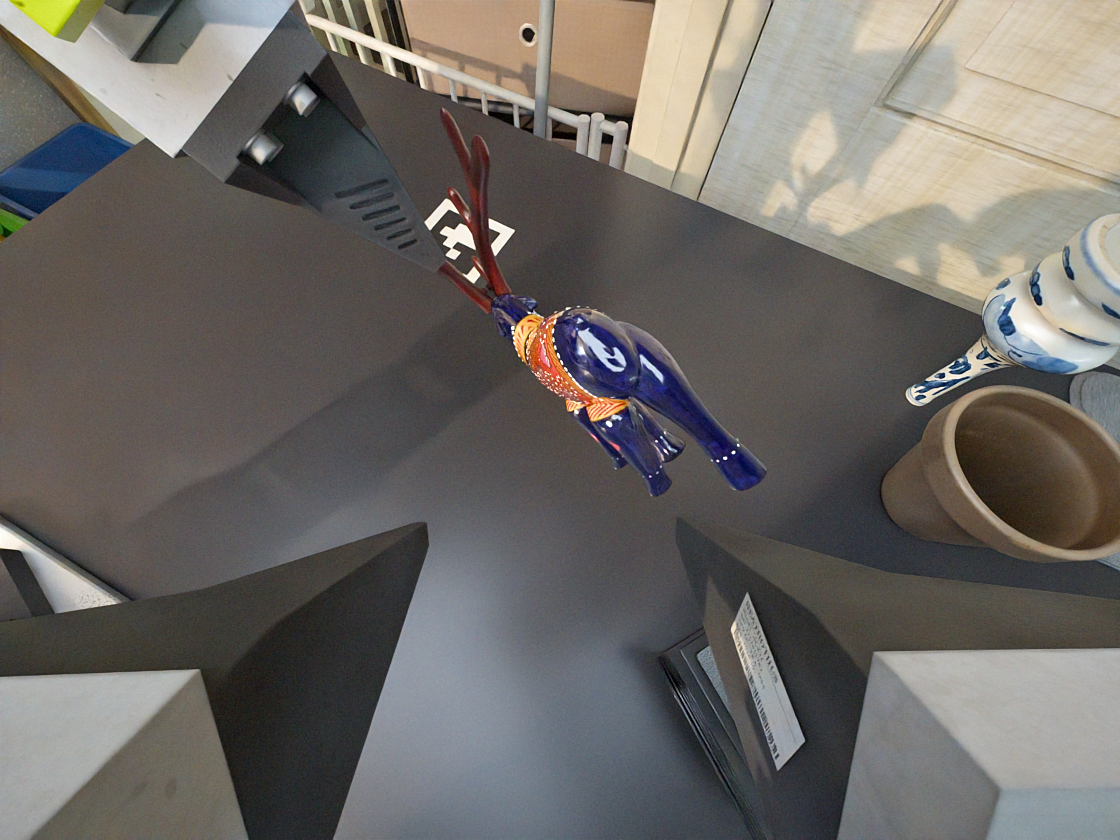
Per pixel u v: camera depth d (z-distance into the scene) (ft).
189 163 1.561
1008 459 1.091
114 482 1.147
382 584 0.246
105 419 1.207
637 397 0.478
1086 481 0.977
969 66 1.153
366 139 0.390
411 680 1.010
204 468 1.169
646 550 1.139
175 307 1.345
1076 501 0.980
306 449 1.200
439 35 2.930
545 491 1.185
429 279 1.425
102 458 1.168
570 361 0.460
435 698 0.999
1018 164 1.256
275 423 1.223
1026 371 1.389
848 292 1.476
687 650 1.039
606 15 2.732
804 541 1.165
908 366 1.379
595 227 1.536
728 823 0.940
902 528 1.172
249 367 1.283
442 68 2.497
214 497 1.143
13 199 4.076
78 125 4.237
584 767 0.964
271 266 1.416
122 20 0.259
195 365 1.278
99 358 1.273
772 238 1.550
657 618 1.080
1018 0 1.035
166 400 1.235
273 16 0.285
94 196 1.488
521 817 0.928
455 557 1.113
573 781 0.954
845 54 1.240
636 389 0.464
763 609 0.190
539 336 0.542
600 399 0.491
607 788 0.952
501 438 1.235
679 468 1.224
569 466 1.213
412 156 1.623
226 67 0.289
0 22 0.251
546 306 1.405
